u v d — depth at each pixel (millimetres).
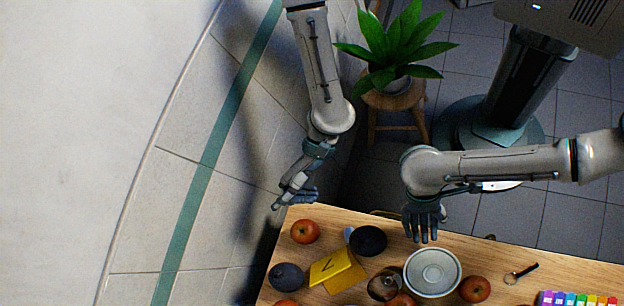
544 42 784
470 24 1731
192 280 706
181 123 581
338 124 603
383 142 1671
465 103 1561
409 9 1004
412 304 651
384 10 1917
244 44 690
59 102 369
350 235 724
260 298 803
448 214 1475
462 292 630
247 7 662
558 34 527
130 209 511
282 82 886
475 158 460
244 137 783
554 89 1488
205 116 637
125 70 452
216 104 659
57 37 341
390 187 1592
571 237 1272
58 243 402
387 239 764
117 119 462
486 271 677
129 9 424
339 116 598
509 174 428
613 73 1407
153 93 515
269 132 888
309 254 805
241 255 896
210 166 689
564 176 376
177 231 632
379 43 1081
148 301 582
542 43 792
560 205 1329
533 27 552
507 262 668
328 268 713
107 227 482
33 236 364
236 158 773
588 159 351
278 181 1007
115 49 425
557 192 1350
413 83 1242
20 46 301
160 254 596
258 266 1010
